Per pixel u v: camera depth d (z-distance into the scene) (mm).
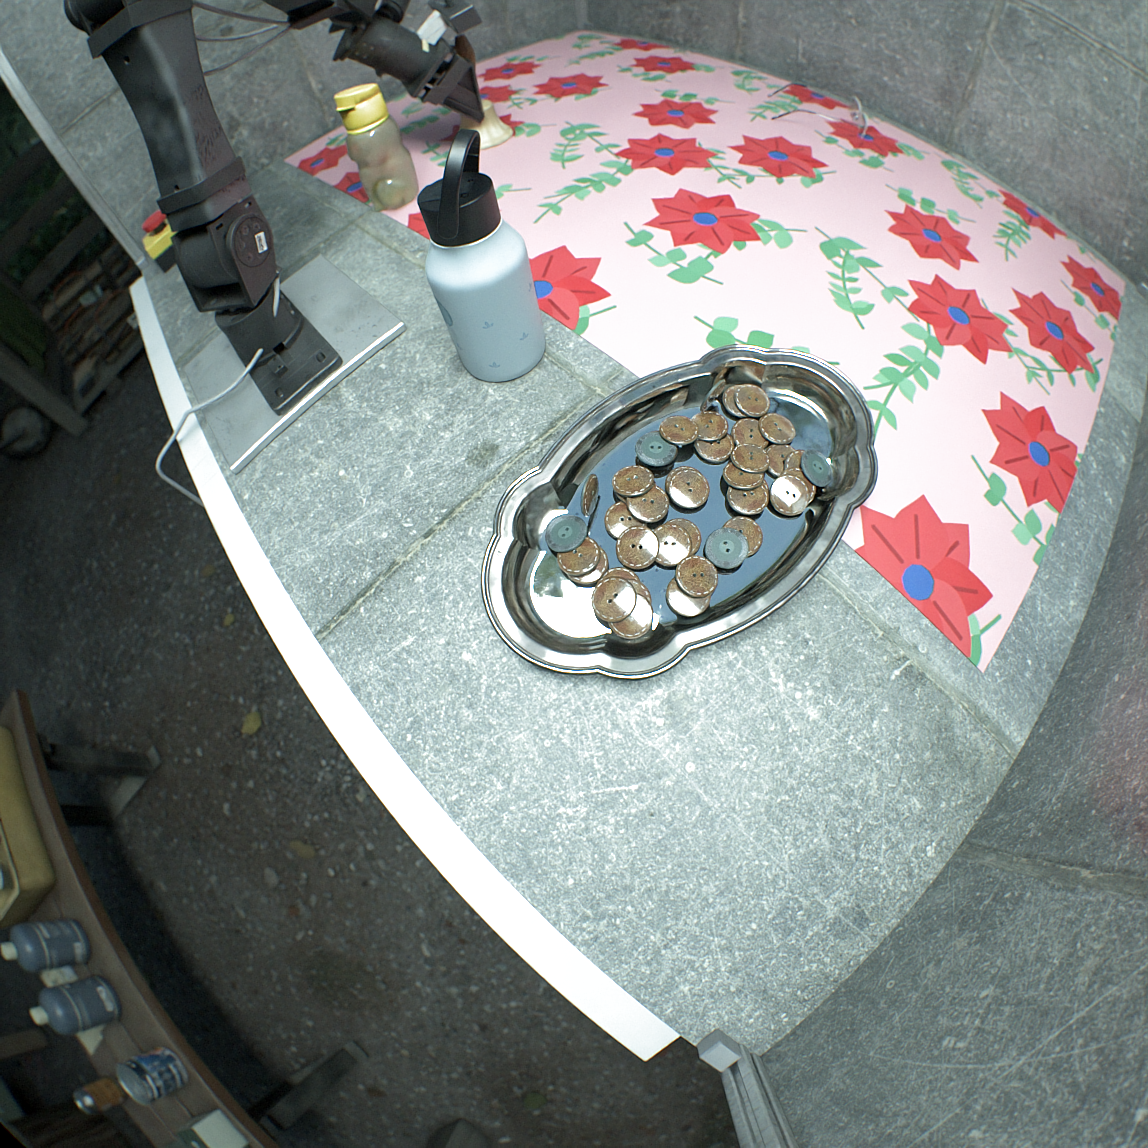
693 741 290
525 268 315
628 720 297
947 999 148
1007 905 168
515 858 271
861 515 332
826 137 531
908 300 406
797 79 623
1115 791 155
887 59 483
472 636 322
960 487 334
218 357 431
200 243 292
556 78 643
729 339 394
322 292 447
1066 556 308
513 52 729
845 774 274
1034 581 304
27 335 1317
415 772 292
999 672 284
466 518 352
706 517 338
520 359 374
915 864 247
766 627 311
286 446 390
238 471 383
